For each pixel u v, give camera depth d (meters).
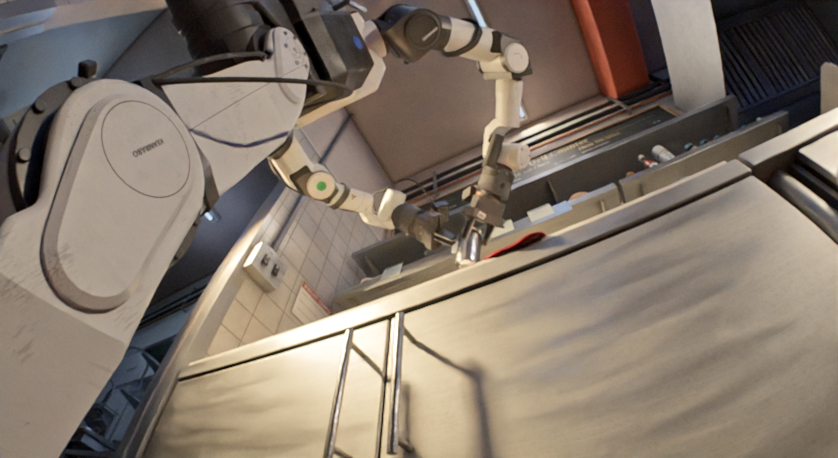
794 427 0.190
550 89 2.527
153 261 0.175
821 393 0.192
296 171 0.957
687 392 0.273
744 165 0.422
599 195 1.196
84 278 0.126
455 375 0.424
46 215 0.120
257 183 2.995
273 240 1.324
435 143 2.796
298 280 1.372
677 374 0.291
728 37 1.515
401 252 1.760
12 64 1.116
